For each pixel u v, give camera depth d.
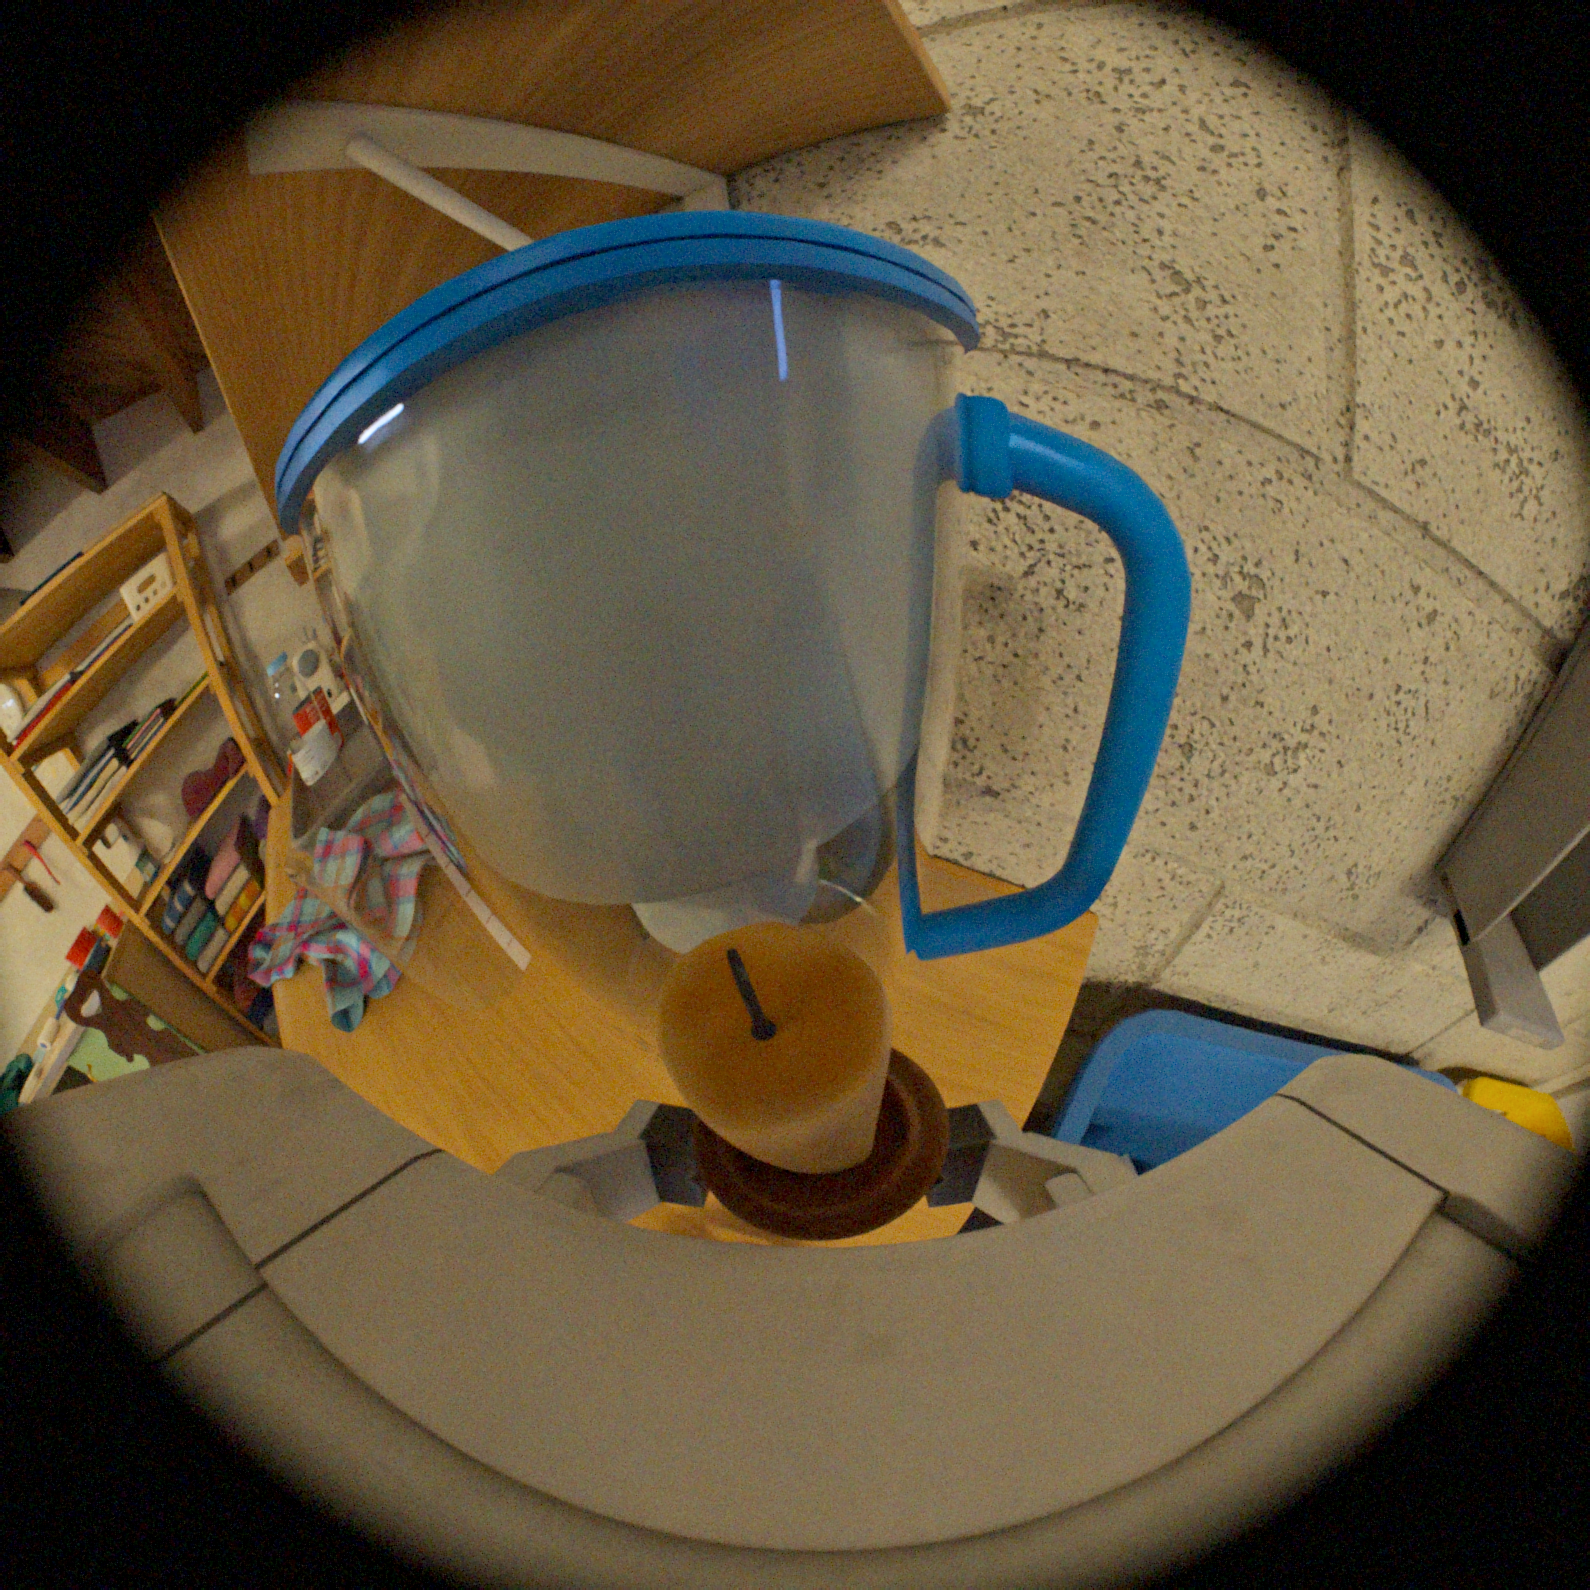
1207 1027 0.182
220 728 0.609
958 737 0.226
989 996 0.210
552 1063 0.196
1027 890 0.152
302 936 0.225
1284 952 0.154
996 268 0.073
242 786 0.754
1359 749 0.085
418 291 0.059
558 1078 0.190
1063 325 0.081
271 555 0.618
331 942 0.204
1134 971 0.241
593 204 0.058
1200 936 0.195
